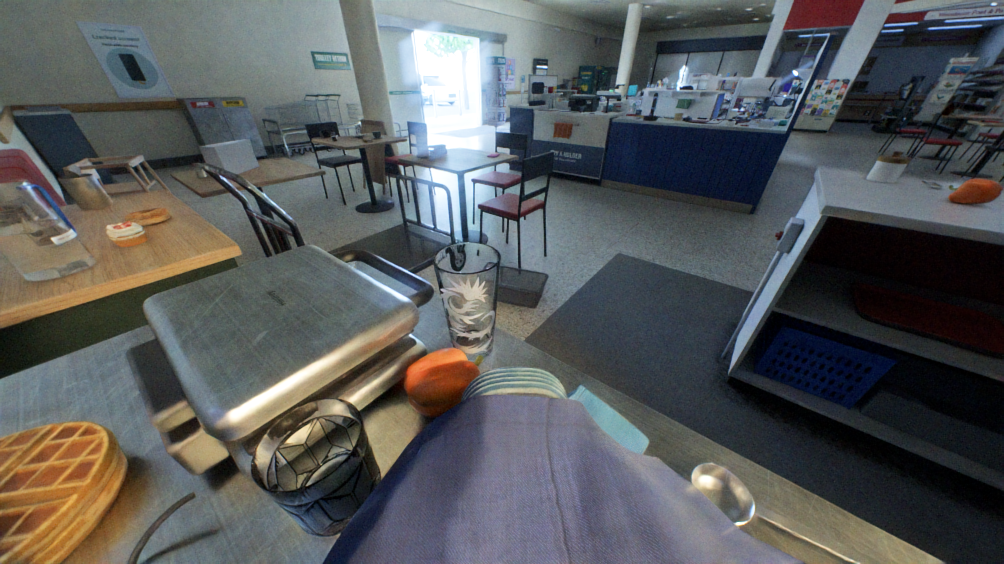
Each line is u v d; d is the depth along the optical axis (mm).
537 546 213
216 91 5549
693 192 3867
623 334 1885
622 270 2523
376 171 4138
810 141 8014
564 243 2940
